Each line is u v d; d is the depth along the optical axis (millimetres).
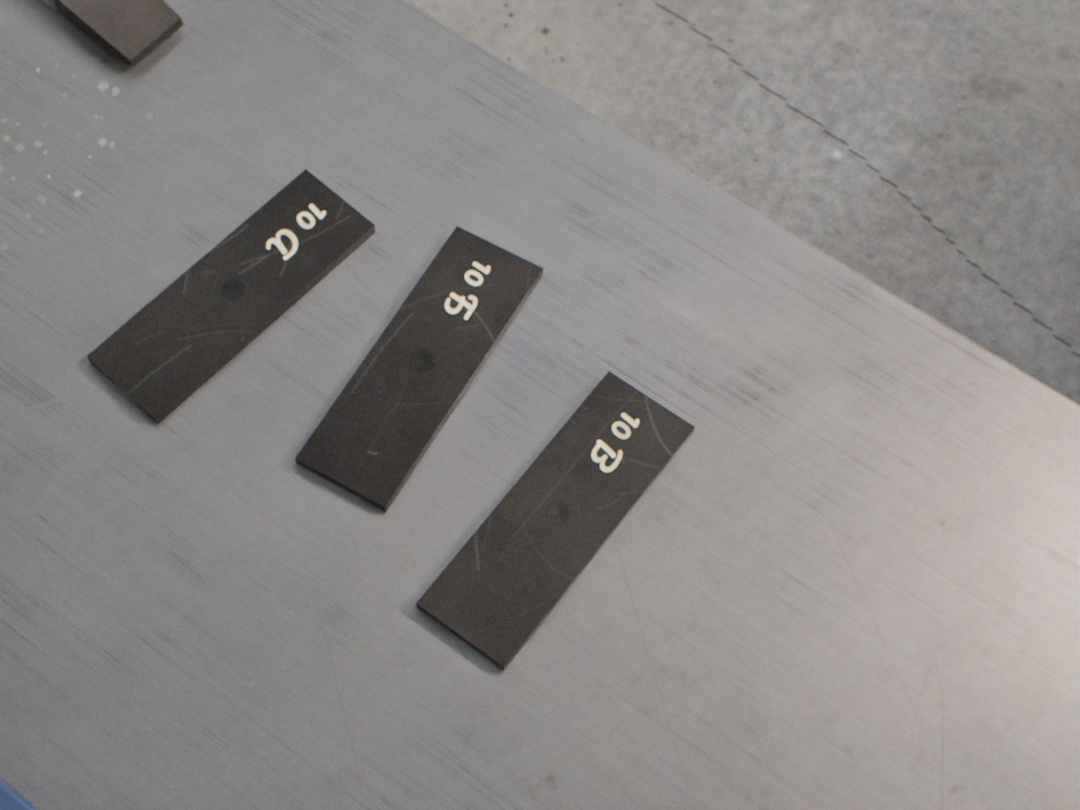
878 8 1645
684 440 463
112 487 468
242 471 469
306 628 449
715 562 453
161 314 485
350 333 486
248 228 496
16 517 465
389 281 493
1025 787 425
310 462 464
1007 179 1559
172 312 485
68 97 524
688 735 433
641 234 496
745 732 433
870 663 440
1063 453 463
